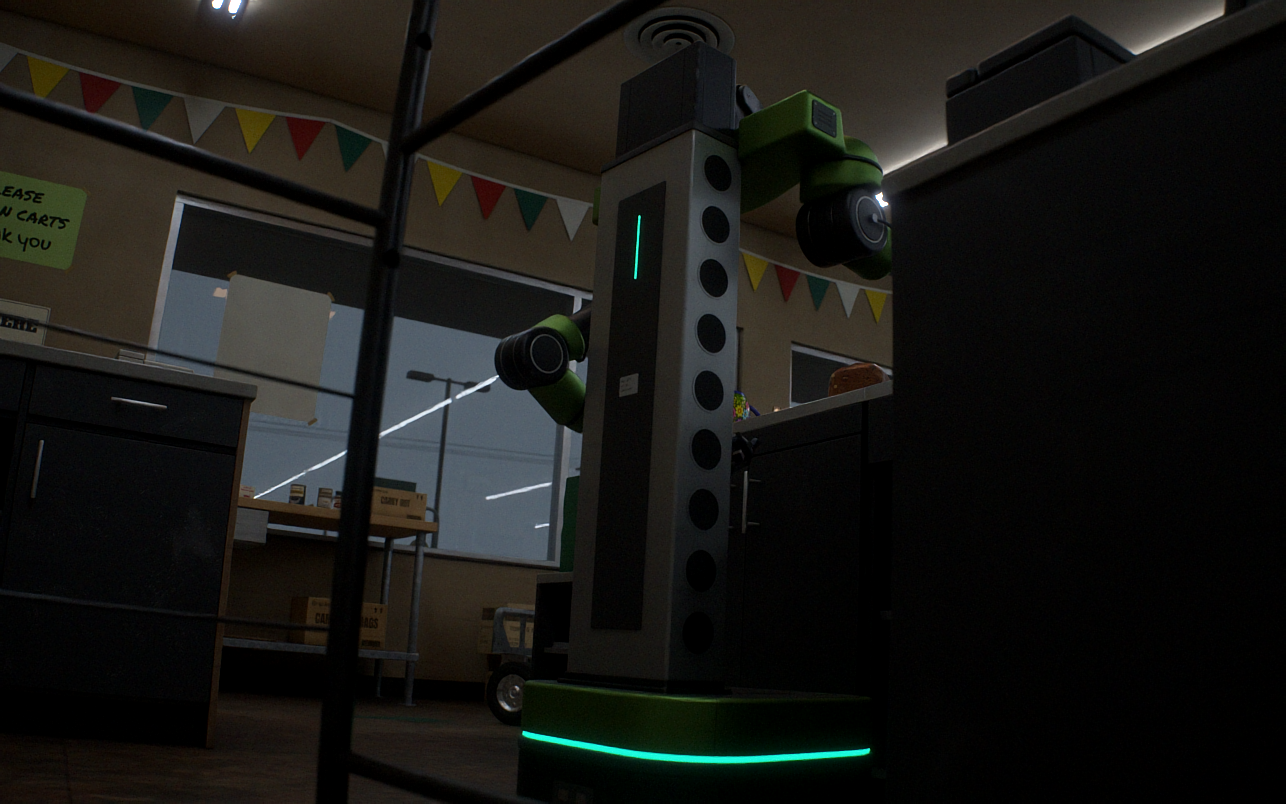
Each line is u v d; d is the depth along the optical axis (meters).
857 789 1.540
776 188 1.829
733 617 2.312
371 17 4.803
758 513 2.301
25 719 2.185
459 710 4.586
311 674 5.002
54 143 4.711
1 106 0.744
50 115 0.767
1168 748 0.760
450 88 5.461
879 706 1.944
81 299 4.687
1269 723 0.693
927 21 4.639
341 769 0.851
